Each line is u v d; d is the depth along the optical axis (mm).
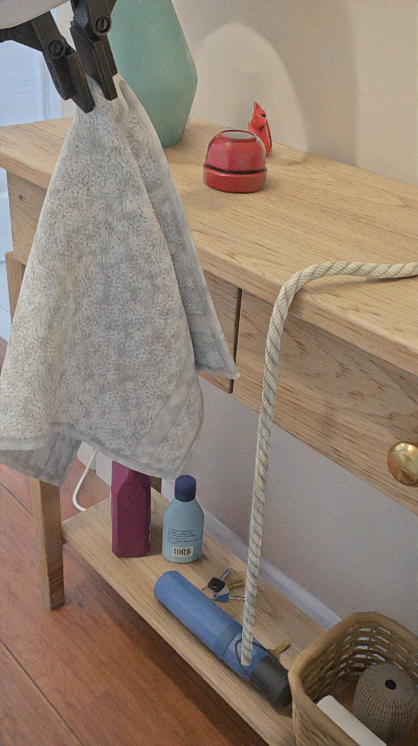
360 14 780
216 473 1260
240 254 595
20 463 576
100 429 559
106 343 528
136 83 782
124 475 1064
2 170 2319
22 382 465
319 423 602
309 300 536
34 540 1400
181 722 1102
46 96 2310
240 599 1083
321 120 861
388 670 905
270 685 921
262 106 921
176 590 1033
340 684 973
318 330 569
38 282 466
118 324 519
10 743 1060
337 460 601
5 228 2412
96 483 1548
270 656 956
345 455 592
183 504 1081
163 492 1389
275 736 907
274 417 642
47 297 467
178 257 518
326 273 540
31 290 467
